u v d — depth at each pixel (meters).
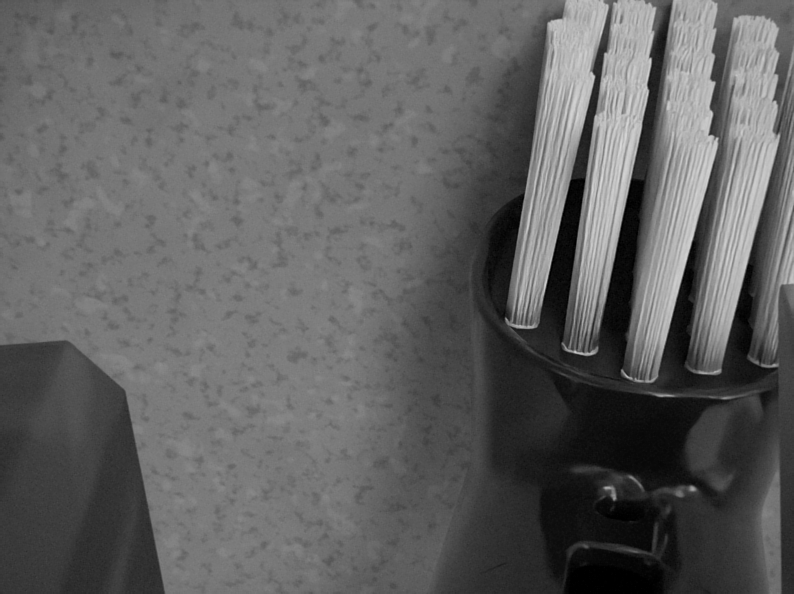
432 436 0.117
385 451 0.118
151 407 0.119
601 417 0.089
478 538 0.090
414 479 0.119
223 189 0.110
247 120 0.107
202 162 0.109
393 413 0.116
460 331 0.113
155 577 0.080
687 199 0.087
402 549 0.122
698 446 0.090
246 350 0.115
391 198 0.109
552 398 0.090
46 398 0.073
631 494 0.090
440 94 0.105
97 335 0.116
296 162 0.108
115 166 0.110
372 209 0.109
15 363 0.075
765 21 0.098
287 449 0.119
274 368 0.116
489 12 0.102
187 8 0.104
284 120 0.107
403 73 0.104
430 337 0.113
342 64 0.105
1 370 0.075
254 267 0.112
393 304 0.112
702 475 0.091
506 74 0.104
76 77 0.107
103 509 0.072
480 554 0.089
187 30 0.105
